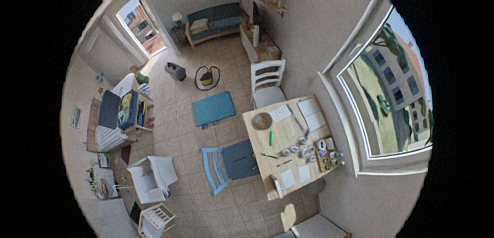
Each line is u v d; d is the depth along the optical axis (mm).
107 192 567
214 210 1411
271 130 968
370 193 423
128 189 1387
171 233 1186
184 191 1484
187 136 1722
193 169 1585
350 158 718
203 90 1933
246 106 1834
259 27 1140
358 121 645
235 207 1429
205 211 1401
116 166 1510
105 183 617
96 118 1226
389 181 252
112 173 1339
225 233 1287
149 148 1664
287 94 1722
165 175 1275
